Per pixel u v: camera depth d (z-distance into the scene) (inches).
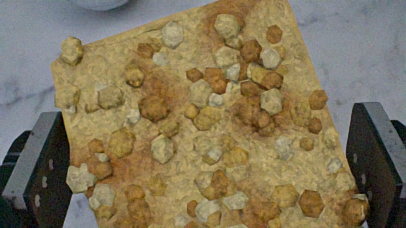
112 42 4.83
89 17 12.18
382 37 12.16
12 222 3.49
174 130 4.62
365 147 4.67
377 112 4.74
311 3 12.42
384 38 12.15
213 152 4.63
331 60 11.90
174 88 4.66
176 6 12.30
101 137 4.70
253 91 4.59
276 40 4.79
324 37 12.10
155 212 4.59
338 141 4.65
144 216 4.49
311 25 12.20
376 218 4.31
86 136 4.71
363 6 12.44
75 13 12.21
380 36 12.16
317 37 12.10
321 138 4.69
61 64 4.74
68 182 4.49
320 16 12.30
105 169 4.46
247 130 4.63
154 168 4.62
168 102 4.63
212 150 4.64
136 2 12.33
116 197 4.63
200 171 4.65
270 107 4.51
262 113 4.47
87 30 12.05
